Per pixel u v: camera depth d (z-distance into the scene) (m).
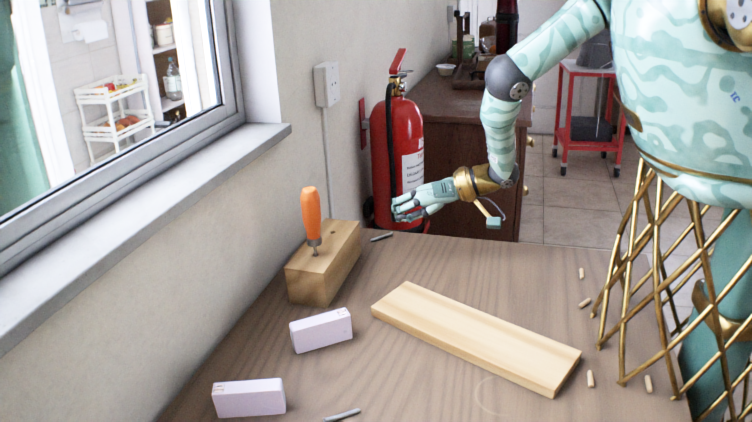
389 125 1.314
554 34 0.708
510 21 2.109
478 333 0.769
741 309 0.645
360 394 0.689
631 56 0.536
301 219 1.100
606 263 0.959
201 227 0.749
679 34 0.462
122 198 0.672
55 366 0.487
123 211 0.633
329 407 0.668
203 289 0.763
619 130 3.409
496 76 0.741
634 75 0.543
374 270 0.977
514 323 0.814
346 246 0.946
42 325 0.471
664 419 0.604
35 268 0.506
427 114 1.616
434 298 0.857
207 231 0.765
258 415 0.655
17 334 0.416
